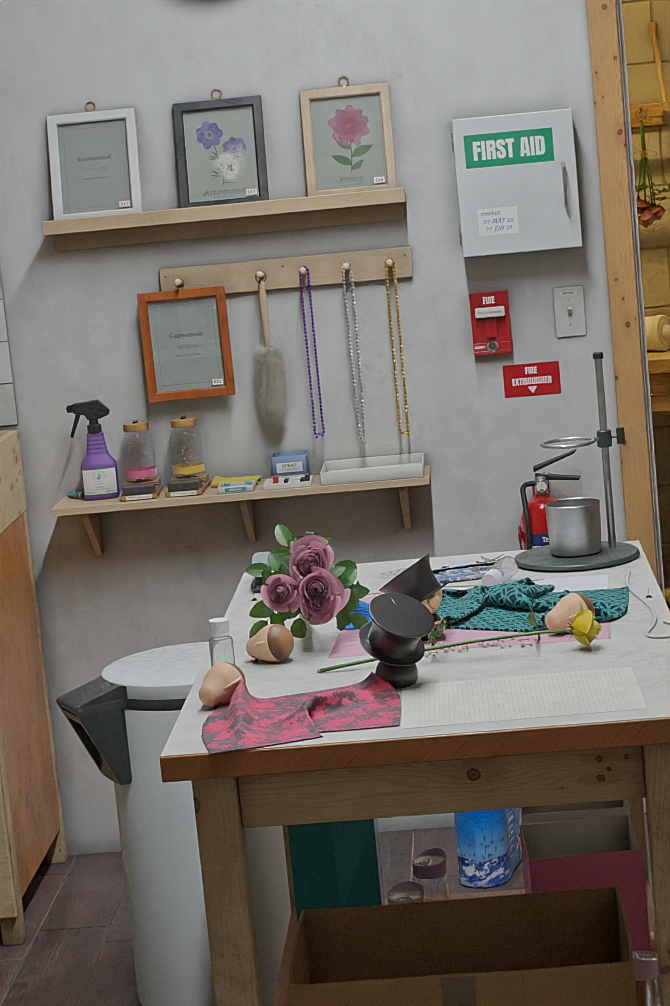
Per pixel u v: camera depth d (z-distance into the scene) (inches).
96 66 207.00
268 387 207.87
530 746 120.24
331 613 141.37
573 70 204.89
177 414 211.96
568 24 204.24
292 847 155.91
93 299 210.57
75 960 191.03
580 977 127.58
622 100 204.58
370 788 123.56
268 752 121.03
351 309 209.50
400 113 206.31
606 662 132.37
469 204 202.79
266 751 121.03
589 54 204.58
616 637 138.27
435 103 206.00
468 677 131.96
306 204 203.92
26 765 203.93
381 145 205.58
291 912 168.59
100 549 213.00
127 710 171.27
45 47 206.96
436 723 122.57
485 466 211.29
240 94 206.76
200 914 172.06
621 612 143.65
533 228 202.85
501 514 211.97
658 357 276.26
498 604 148.39
